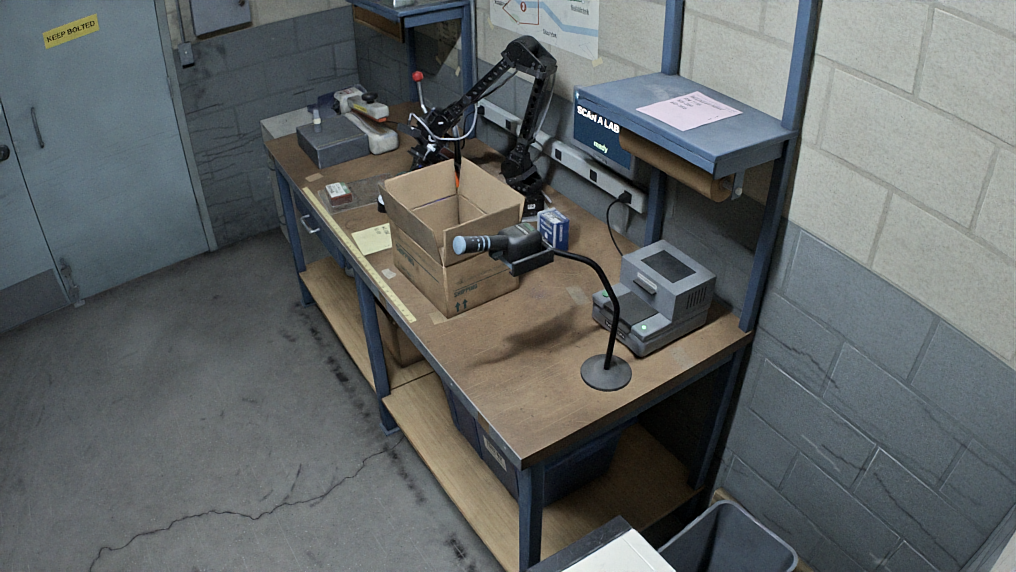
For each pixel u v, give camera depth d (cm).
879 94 117.2
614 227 213.3
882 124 119.3
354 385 280.8
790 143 138.2
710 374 196.6
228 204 358.4
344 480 240.4
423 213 193.3
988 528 120.0
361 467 245.6
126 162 308.0
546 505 208.1
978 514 122.2
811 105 133.4
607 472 219.5
